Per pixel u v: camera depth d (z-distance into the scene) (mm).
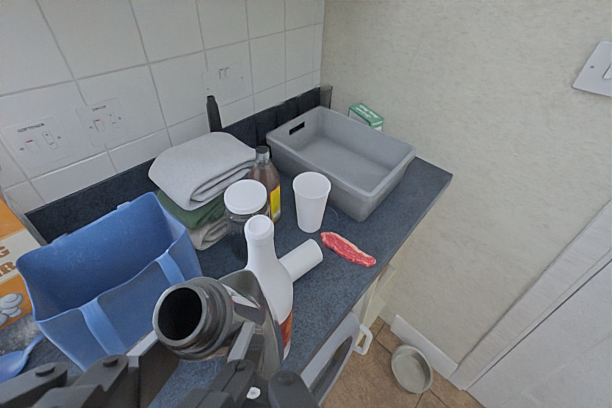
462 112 804
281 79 973
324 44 1045
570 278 770
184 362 481
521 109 704
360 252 648
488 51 703
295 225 716
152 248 550
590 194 679
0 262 470
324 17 997
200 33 702
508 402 1128
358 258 636
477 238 930
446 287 1109
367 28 901
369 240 687
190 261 483
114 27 571
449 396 1263
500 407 1169
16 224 465
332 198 758
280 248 662
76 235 449
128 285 410
